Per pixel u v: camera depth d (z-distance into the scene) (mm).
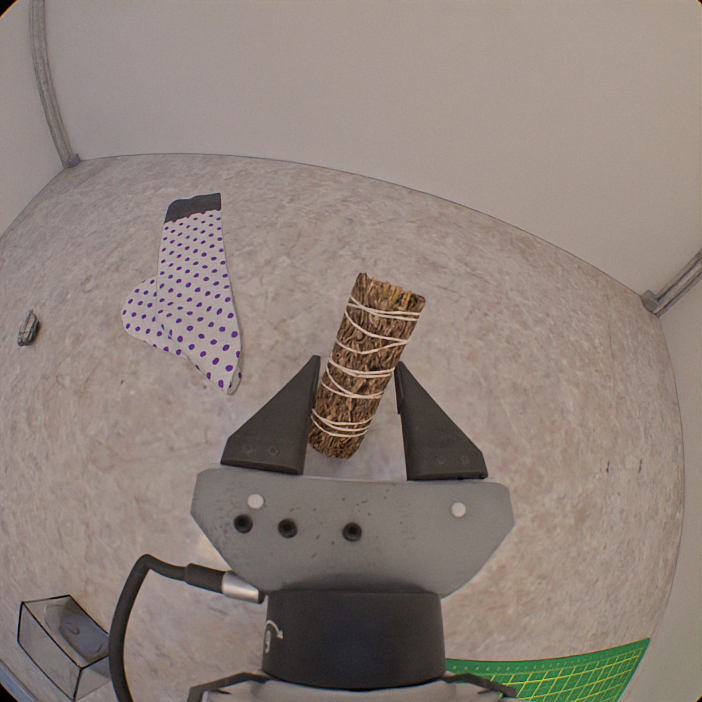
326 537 88
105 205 360
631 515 230
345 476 236
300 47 260
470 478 120
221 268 314
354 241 358
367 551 85
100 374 241
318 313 304
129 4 132
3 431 178
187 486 212
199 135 403
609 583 190
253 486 100
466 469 117
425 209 410
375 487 105
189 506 205
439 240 380
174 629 146
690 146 159
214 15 203
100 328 263
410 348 298
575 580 197
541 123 273
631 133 213
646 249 343
